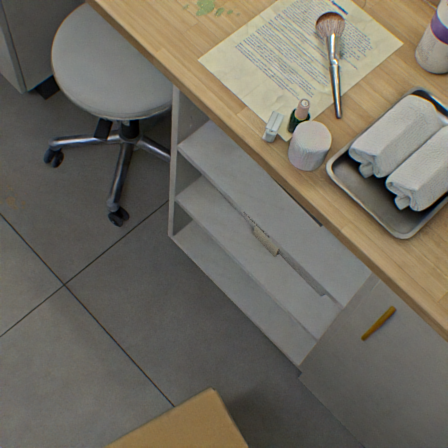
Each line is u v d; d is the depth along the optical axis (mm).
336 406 1699
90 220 2036
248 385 1880
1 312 1912
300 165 1132
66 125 2154
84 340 1897
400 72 1232
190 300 1962
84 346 1891
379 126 1128
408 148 1115
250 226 1668
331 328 1465
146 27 1232
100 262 1988
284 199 1433
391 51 1247
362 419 1616
